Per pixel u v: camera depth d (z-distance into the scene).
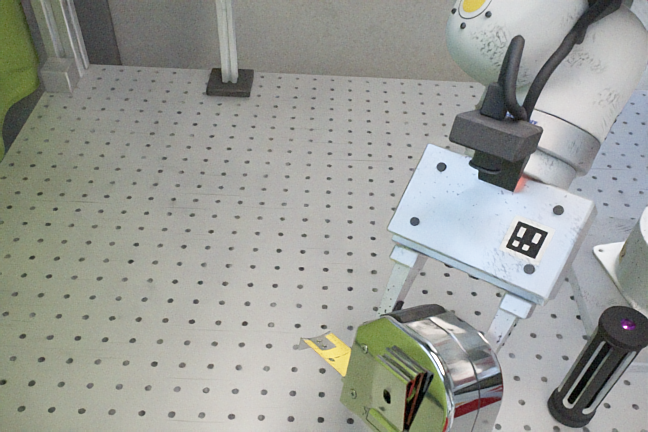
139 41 1.109
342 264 0.693
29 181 0.766
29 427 0.545
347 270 0.689
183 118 0.870
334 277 0.680
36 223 0.717
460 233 0.388
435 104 0.920
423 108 0.912
